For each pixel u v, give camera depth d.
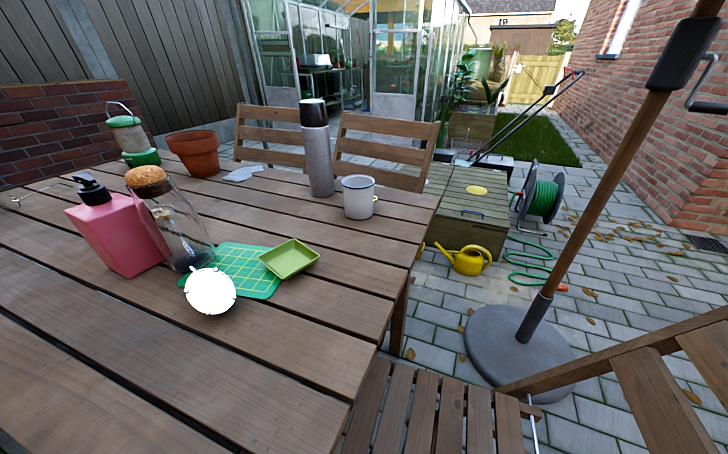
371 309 0.420
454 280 1.502
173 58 2.932
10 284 0.457
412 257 0.528
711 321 0.379
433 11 2.754
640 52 2.996
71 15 2.180
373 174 1.092
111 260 0.449
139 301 0.429
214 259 0.513
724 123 1.740
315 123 0.627
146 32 2.664
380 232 0.601
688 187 1.906
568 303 1.367
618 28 4.021
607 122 3.399
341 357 0.353
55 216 0.645
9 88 1.822
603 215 2.126
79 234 0.591
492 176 2.107
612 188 0.680
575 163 3.078
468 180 2.035
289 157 1.240
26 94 1.894
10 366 0.339
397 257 0.527
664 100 0.561
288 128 4.144
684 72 0.515
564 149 3.513
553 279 0.882
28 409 0.299
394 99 3.333
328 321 0.400
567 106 5.285
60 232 0.589
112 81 2.307
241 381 0.326
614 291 1.444
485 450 0.498
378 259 0.523
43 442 0.274
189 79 3.134
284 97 3.879
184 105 3.146
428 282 1.481
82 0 2.223
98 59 2.382
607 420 0.930
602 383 1.034
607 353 0.476
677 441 0.342
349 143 1.130
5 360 0.345
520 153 3.419
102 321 0.396
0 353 0.353
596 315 1.305
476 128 3.420
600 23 4.501
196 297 0.377
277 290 0.451
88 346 0.363
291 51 3.470
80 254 0.526
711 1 0.471
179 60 2.991
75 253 0.529
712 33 0.478
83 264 0.502
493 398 0.585
